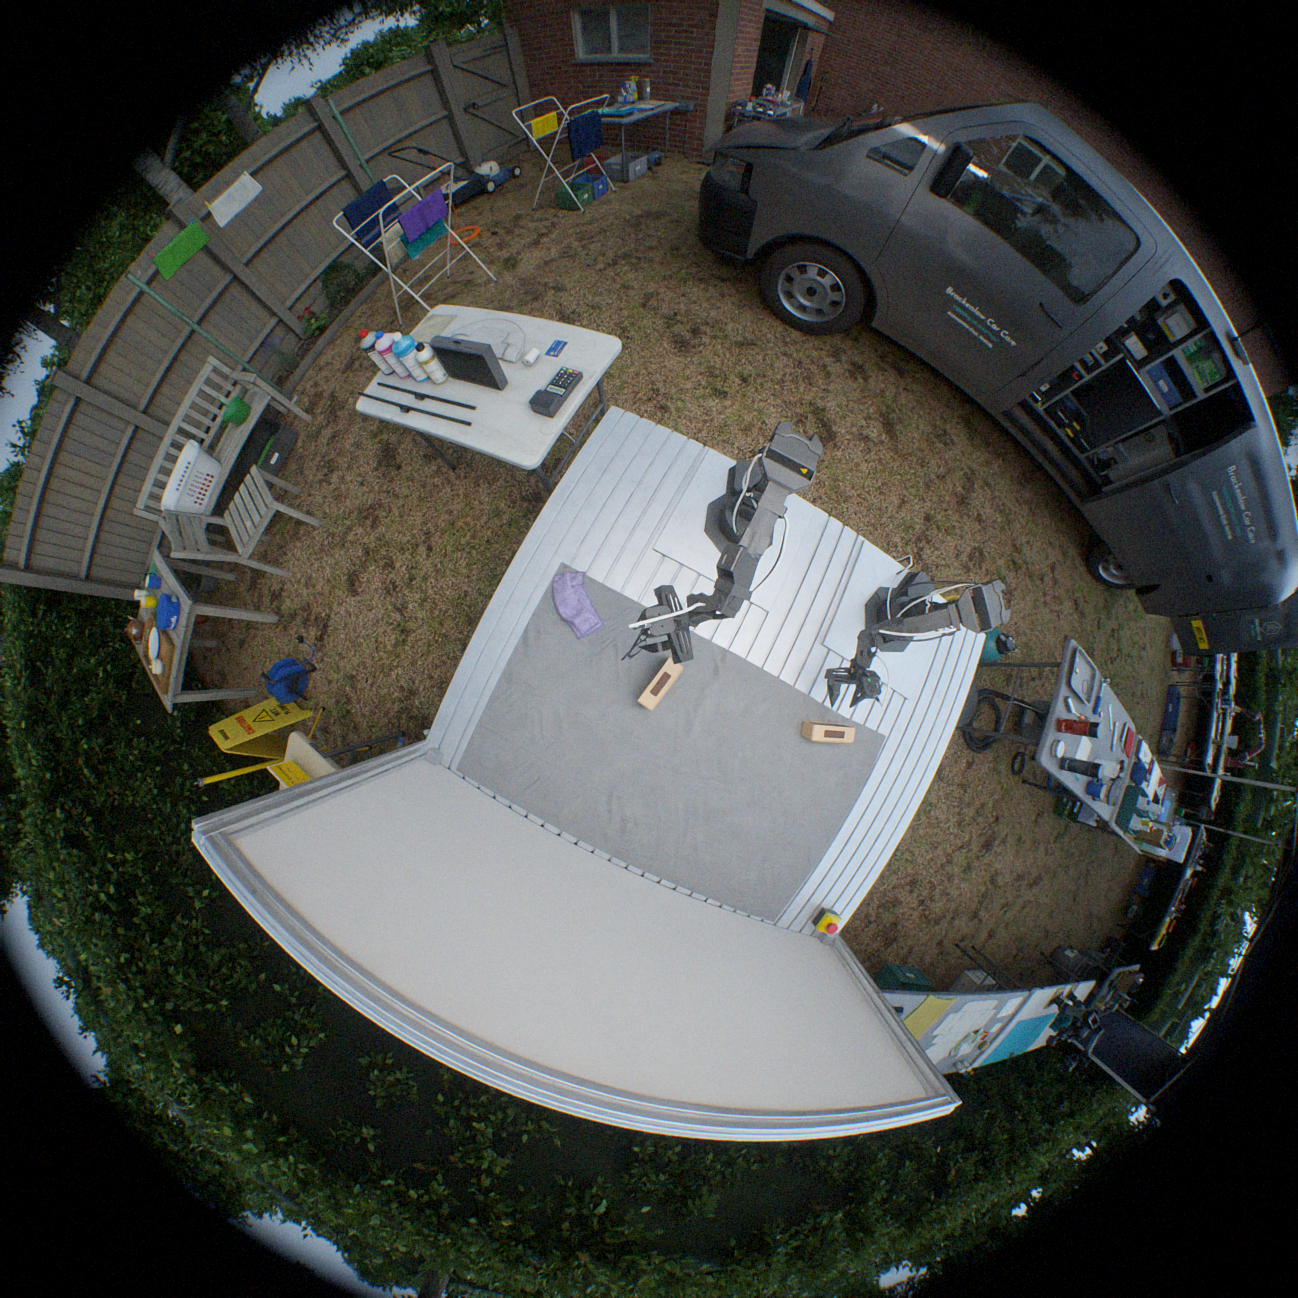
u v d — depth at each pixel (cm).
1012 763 168.5
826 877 98.9
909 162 61.9
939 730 100.4
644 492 103.5
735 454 177.2
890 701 101.1
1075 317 55.1
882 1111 25.9
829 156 61.1
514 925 57.7
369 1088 50.6
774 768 100.4
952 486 176.6
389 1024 25.2
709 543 101.4
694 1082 34.8
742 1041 46.5
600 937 65.7
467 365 93.0
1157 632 171.4
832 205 85.6
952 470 176.4
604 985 52.2
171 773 96.5
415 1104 54.2
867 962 165.6
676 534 101.5
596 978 53.3
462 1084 72.0
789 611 102.3
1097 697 96.9
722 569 60.8
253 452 168.2
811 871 99.1
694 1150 63.7
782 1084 36.1
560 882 78.9
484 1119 60.5
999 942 163.2
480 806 92.4
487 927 53.6
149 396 81.4
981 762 170.2
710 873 99.2
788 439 57.0
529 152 197.3
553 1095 24.7
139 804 66.1
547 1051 33.7
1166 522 77.4
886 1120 23.4
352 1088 46.7
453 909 53.2
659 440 104.2
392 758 82.4
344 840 51.2
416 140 105.2
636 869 99.5
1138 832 82.3
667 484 103.6
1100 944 156.1
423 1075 67.8
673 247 184.4
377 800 68.0
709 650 101.7
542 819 100.1
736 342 180.5
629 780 100.5
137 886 39.5
